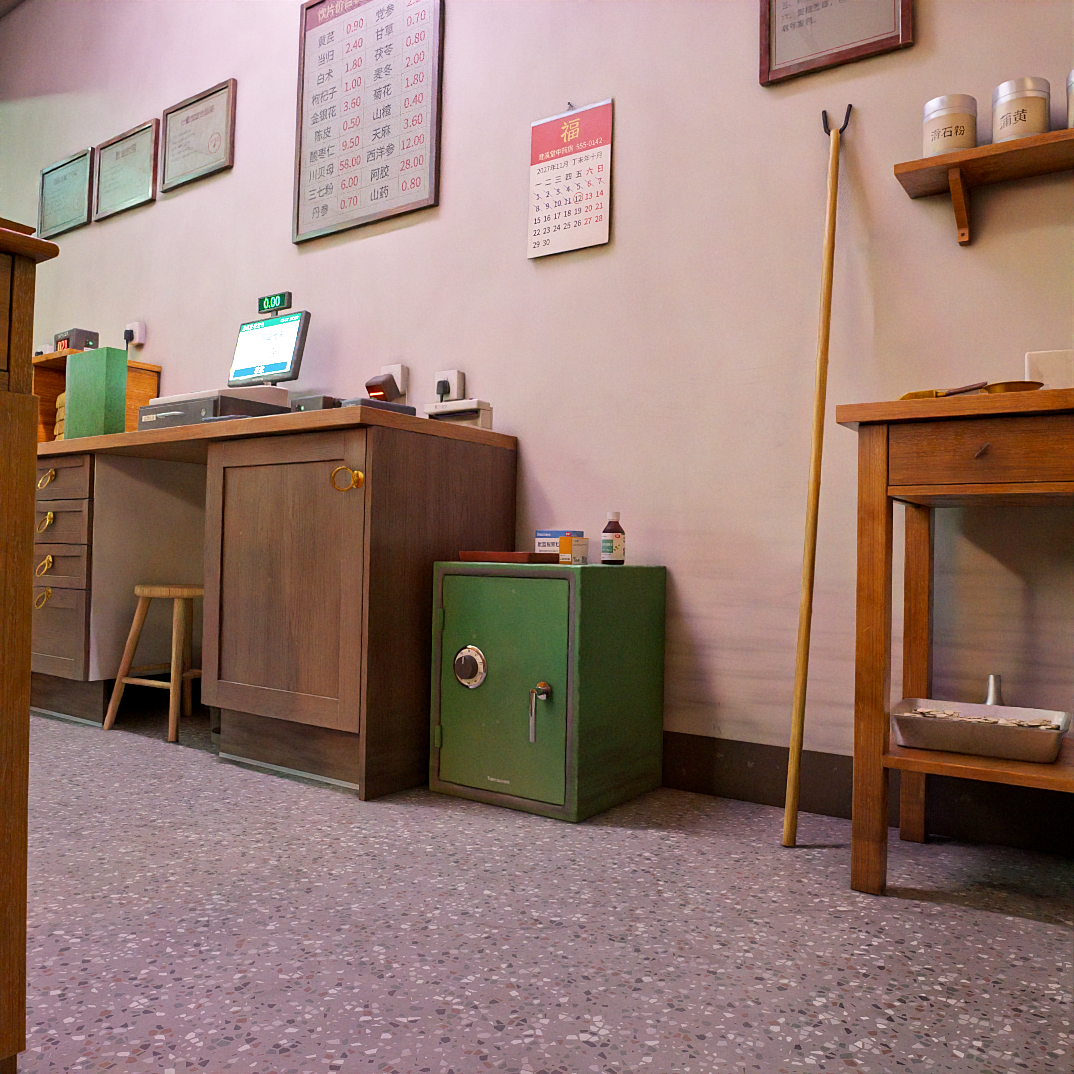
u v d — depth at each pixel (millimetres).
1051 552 1771
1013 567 1810
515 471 2524
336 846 1734
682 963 1259
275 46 3207
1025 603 1795
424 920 1392
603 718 2006
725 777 2149
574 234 2426
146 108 3679
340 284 2968
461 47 2697
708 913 1441
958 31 1893
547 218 2480
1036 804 1770
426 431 2222
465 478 2345
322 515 2172
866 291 1994
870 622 1546
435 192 2714
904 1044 1047
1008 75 1835
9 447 852
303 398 2664
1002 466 1437
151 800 2014
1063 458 1388
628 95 2359
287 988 1160
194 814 1918
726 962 1264
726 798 2144
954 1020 1104
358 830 1839
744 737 2127
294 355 2822
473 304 2640
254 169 3251
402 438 2152
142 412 2751
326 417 2104
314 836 1792
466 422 2531
